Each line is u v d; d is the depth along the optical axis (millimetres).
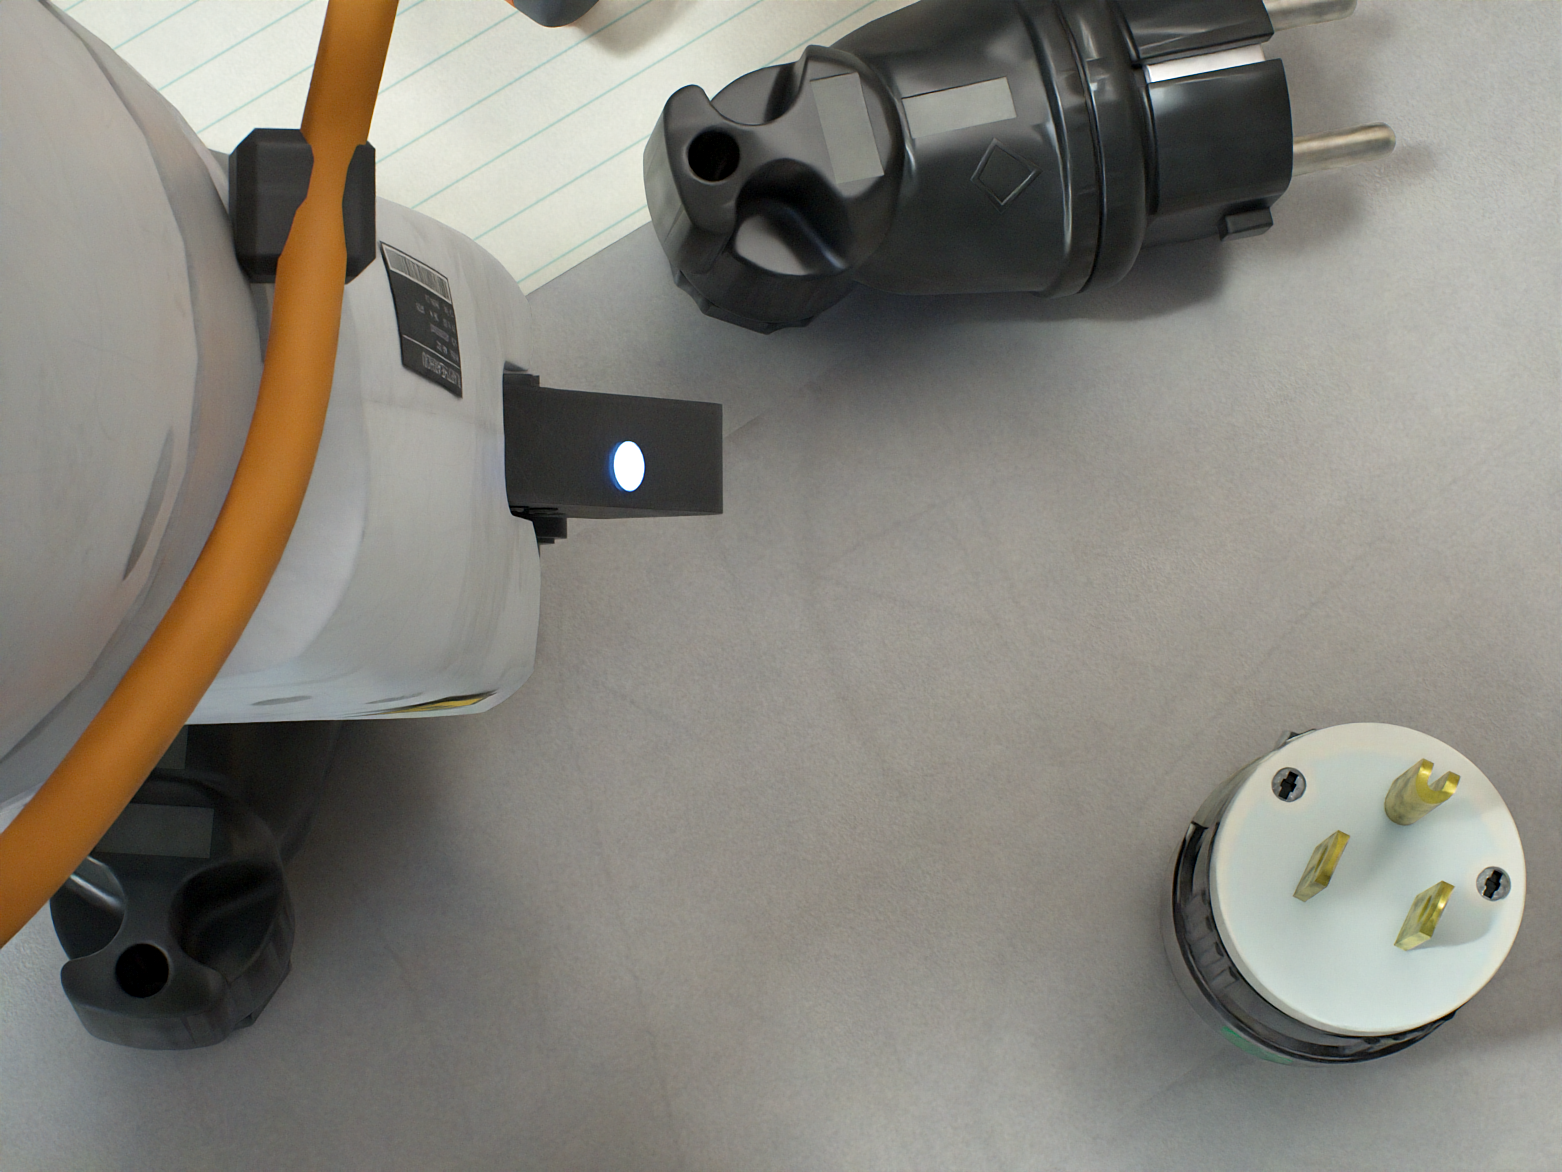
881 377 547
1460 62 556
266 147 343
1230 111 517
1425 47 556
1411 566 544
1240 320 549
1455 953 482
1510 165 553
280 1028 531
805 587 542
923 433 546
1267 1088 532
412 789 536
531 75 553
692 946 534
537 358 547
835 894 535
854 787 538
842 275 520
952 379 547
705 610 541
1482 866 484
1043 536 544
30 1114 529
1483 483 546
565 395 433
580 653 540
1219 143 517
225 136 551
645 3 555
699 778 537
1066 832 537
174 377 311
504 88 552
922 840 536
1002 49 513
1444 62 556
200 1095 529
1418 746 487
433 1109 529
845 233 511
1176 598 543
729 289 529
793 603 542
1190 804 538
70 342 274
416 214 393
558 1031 531
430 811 536
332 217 343
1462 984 482
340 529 361
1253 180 521
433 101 552
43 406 269
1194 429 546
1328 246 551
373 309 367
